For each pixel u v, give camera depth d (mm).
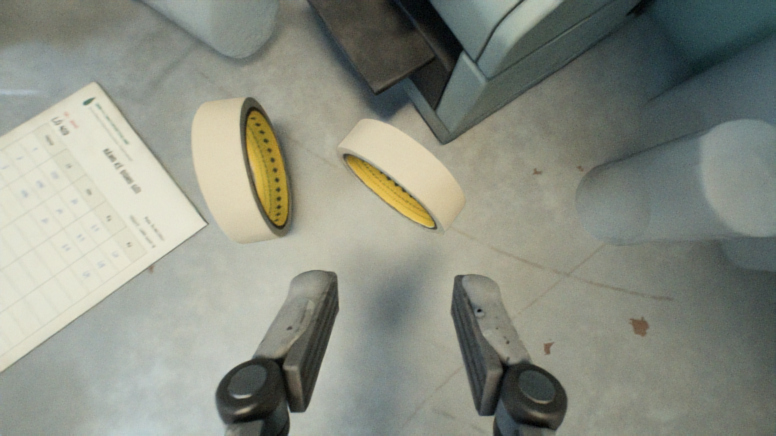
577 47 237
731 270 280
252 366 61
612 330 262
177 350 228
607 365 258
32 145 233
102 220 231
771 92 274
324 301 83
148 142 244
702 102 299
